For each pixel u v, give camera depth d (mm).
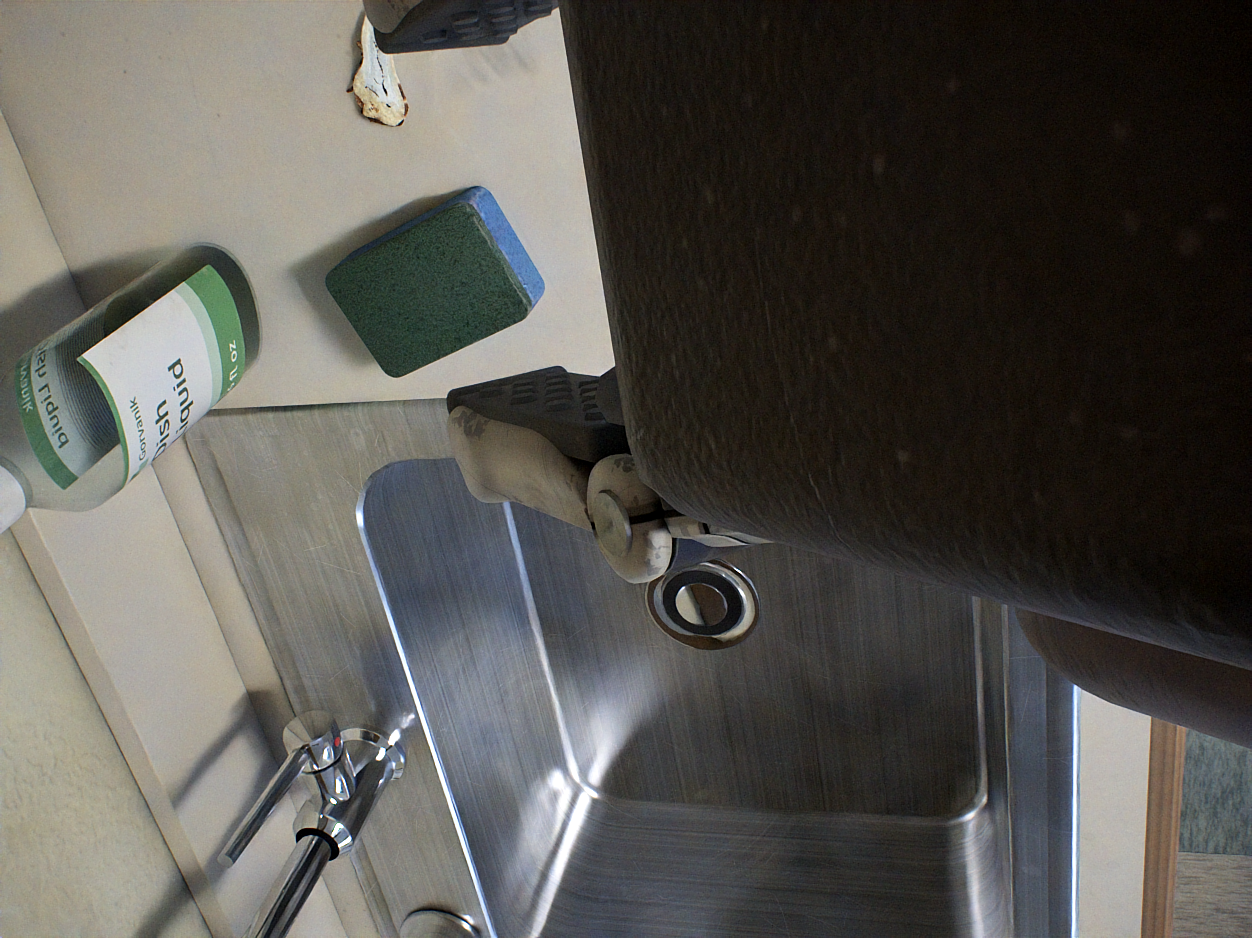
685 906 963
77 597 692
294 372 695
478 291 602
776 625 919
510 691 939
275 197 639
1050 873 748
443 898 908
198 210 655
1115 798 710
